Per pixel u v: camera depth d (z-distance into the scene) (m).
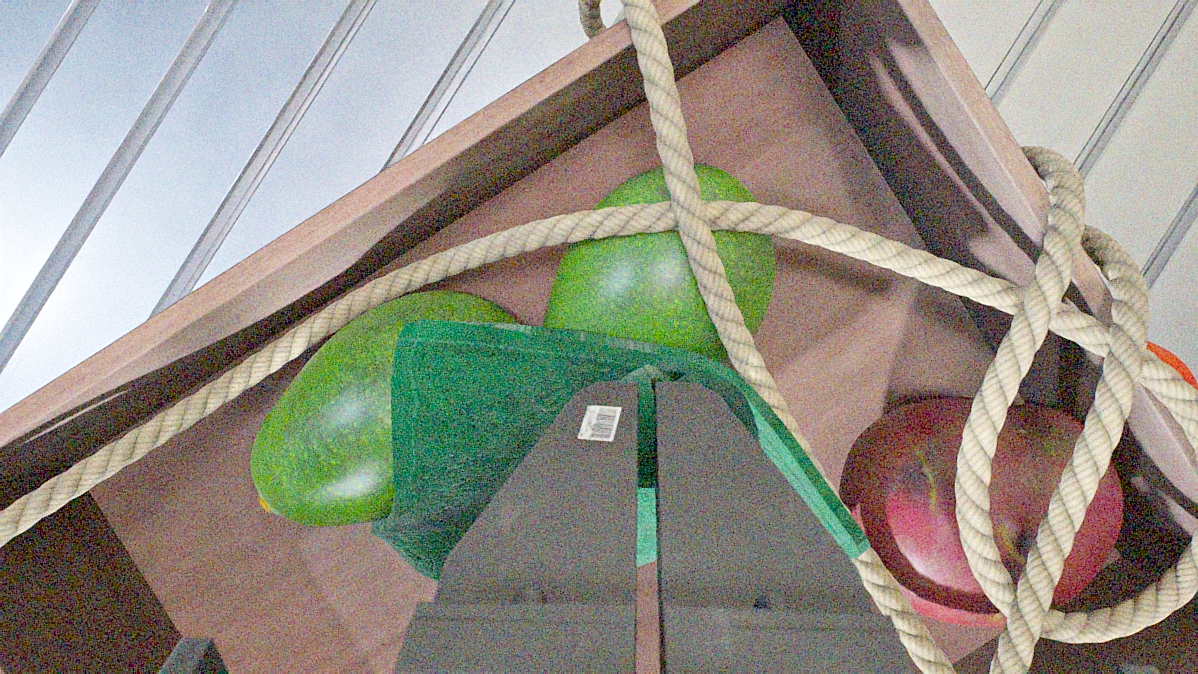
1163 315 0.343
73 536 0.250
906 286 0.269
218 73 0.341
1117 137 0.342
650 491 0.198
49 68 0.348
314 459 0.209
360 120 0.341
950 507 0.207
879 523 0.217
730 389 0.207
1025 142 0.342
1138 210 0.343
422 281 0.233
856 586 0.118
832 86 0.265
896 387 0.270
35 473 0.251
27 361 0.341
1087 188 0.343
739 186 0.218
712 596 0.117
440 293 0.231
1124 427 0.221
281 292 0.225
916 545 0.209
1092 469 0.186
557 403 0.212
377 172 0.341
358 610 0.269
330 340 0.225
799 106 0.269
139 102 0.341
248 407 0.269
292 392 0.219
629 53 0.208
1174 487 0.215
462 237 0.269
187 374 0.248
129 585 0.260
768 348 0.269
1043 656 0.248
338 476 0.209
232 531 0.269
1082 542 0.207
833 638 0.102
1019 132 0.342
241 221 0.341
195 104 0.341
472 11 0.341
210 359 0.247
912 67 0.214
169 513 0.269
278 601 0.269
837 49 0.247
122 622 0.248
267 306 0.229
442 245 0.269
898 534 0.212
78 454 0.261
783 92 0.269
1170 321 0.343
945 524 0.206
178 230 0.341
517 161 0.243
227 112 0.341
